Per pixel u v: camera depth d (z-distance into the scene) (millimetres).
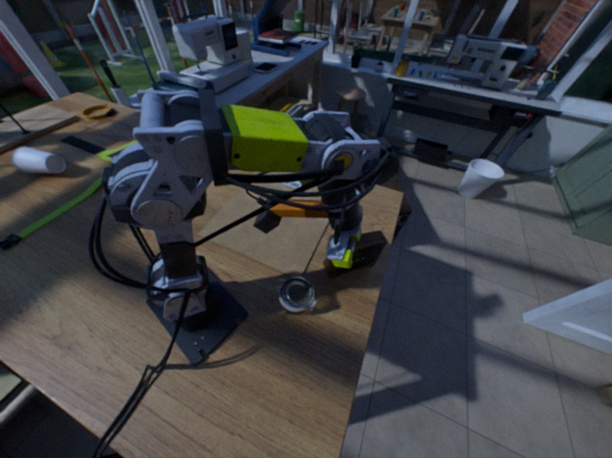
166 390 390
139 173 198
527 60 1579
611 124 1850
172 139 181
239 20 6219
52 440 977
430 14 3910
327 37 5504
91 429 355
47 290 487
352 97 2204
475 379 1190
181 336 435
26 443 968
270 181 229
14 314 454
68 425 1008
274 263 549
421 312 1399
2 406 859
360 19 4295
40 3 4035
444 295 1476
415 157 2454
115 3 4960
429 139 2547
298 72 1971
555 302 1230
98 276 512
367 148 260
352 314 485
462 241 1762
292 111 2454
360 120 1995
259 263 552
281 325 465
